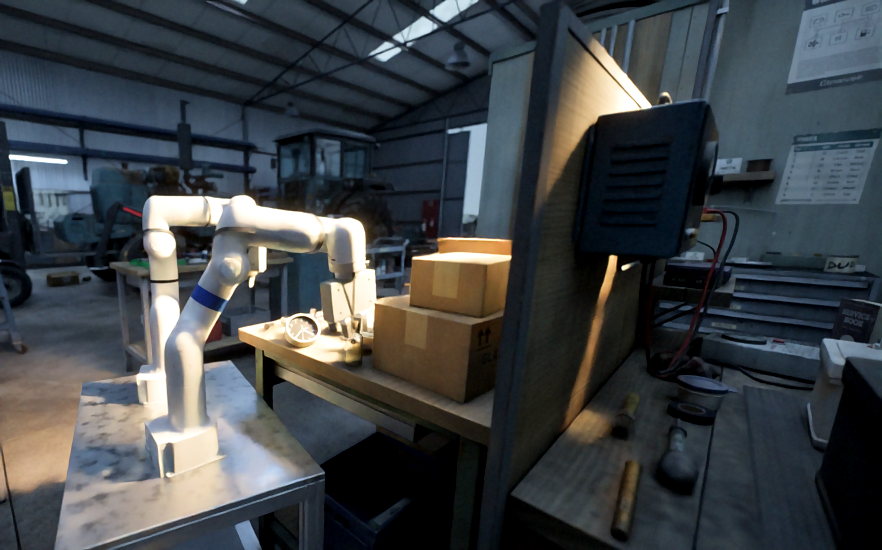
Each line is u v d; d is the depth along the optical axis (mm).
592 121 596
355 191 9109
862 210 2019
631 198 577
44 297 5806
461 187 14177
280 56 10573
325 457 1923
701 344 1172
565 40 468
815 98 2082
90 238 5796
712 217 788
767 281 1991
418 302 776
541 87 463
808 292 1898
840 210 2069
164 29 8889
